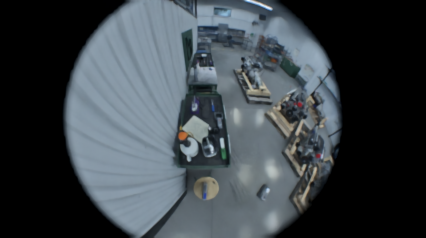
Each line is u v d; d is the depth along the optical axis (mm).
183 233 740
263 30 5072
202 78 1443
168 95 735
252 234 619
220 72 3193
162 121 633
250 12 3858
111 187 142
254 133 1843
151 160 440
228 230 769
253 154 1589
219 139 877
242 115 2109
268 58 3240
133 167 286
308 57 2186
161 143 606
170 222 865
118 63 200
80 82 75
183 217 953
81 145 88
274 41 4434
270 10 2877
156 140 534
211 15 4691
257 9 3382
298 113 1383
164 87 643
